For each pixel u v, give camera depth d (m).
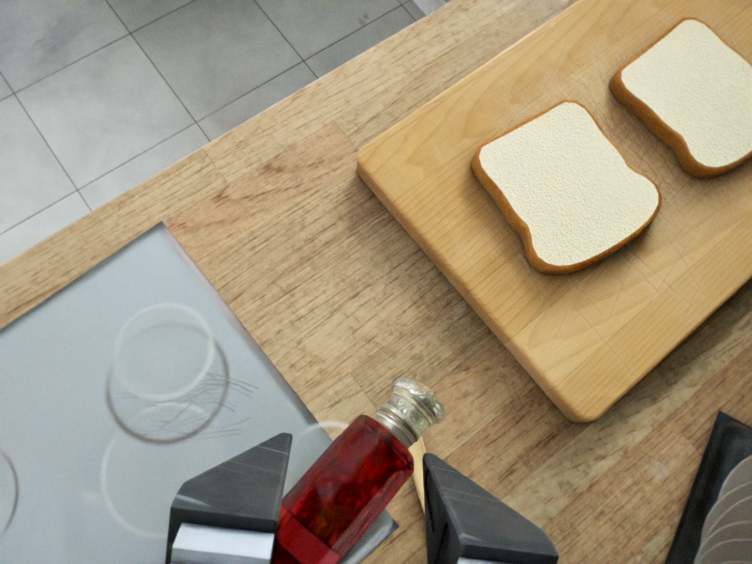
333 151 0.442
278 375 0.389
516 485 0.377
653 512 0.376
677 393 0.401
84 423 0.374
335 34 1.569
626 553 0.368
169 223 0.418
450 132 0.427
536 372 0.382
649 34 0.464
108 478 0.365
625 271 0.402
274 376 0.389
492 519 0.160
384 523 0.365
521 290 0.394
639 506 0.377
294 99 0.454
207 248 0.413
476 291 0.392
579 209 0.400
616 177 0.409
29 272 0.401
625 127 0.437
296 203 0.428
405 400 0.203
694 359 0.409
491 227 0.406
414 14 1.603
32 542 0.351
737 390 0.404
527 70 0.447
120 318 0.395
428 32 0.480
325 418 0.383
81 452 0.368
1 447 0.367
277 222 0.422
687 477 0.384
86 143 1.432
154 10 1.560
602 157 0.413
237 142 0.440
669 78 0.437
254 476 0.161
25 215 1.368
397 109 0.456
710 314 0.397
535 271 0.398
